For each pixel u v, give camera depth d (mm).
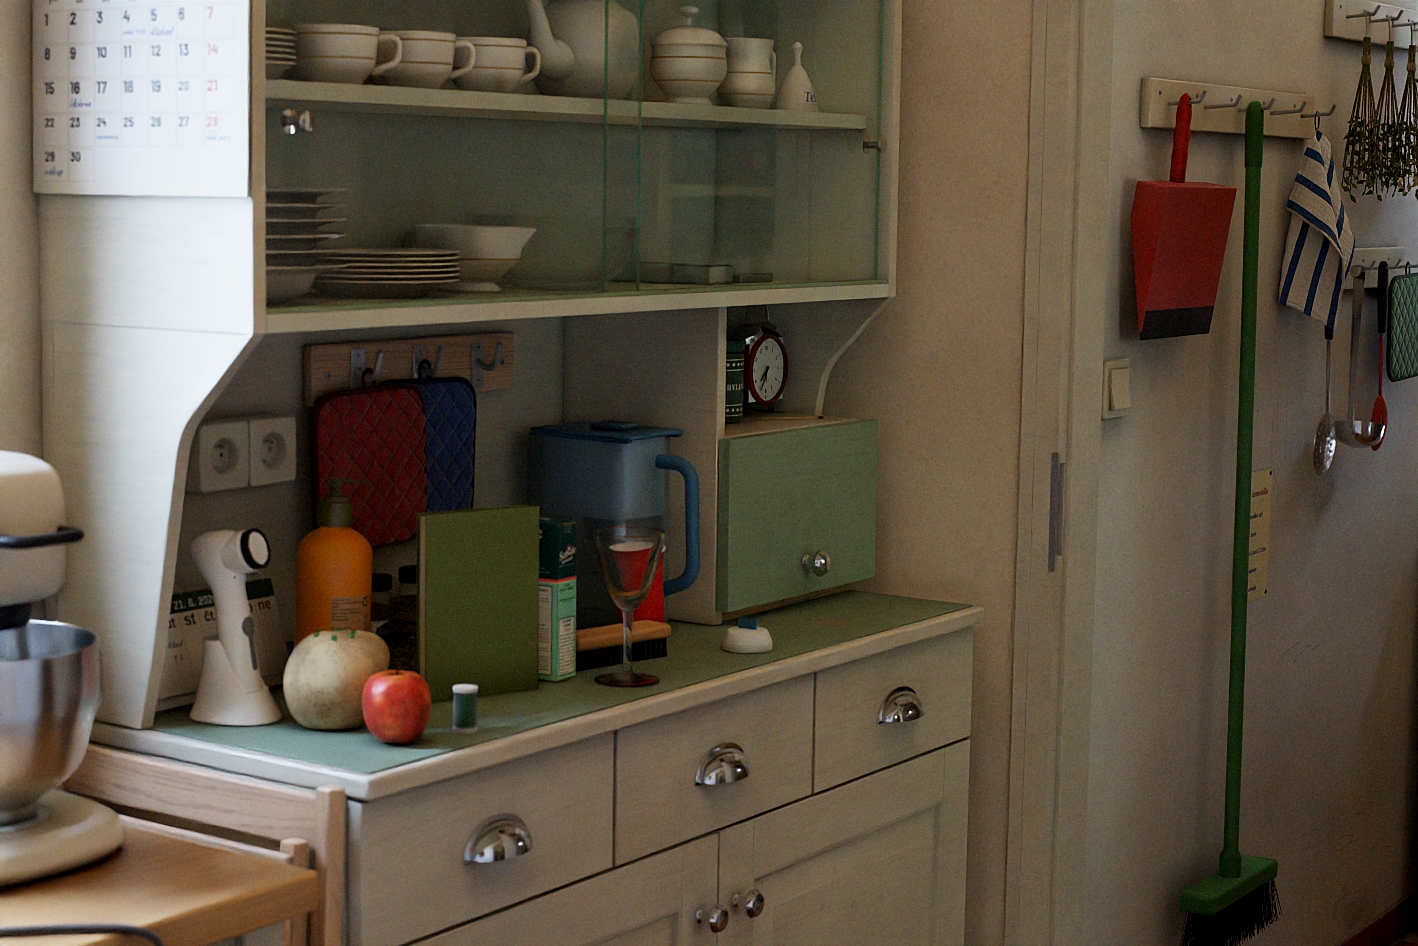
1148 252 3370
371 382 2813
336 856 2243
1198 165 3608
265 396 2696
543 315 2640
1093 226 3243
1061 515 3256
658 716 2620
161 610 2392
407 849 2317
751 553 3056
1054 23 3177
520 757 2428
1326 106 4023
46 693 2009
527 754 2436
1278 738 4063
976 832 3351
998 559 3296
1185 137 3445
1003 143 3238
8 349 2420
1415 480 4551
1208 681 3792
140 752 2422
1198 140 3601
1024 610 3275
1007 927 3331
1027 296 3233
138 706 2415
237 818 2304
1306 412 4052
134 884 2026
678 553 3055
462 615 2574
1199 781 3794
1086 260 3233
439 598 2556
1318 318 3890
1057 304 3209
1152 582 3585
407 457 2839
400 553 2903
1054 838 3307
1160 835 3685
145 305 2361
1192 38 3556
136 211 2357
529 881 2477
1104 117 3246
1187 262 3460
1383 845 4567
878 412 3384
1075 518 3266
